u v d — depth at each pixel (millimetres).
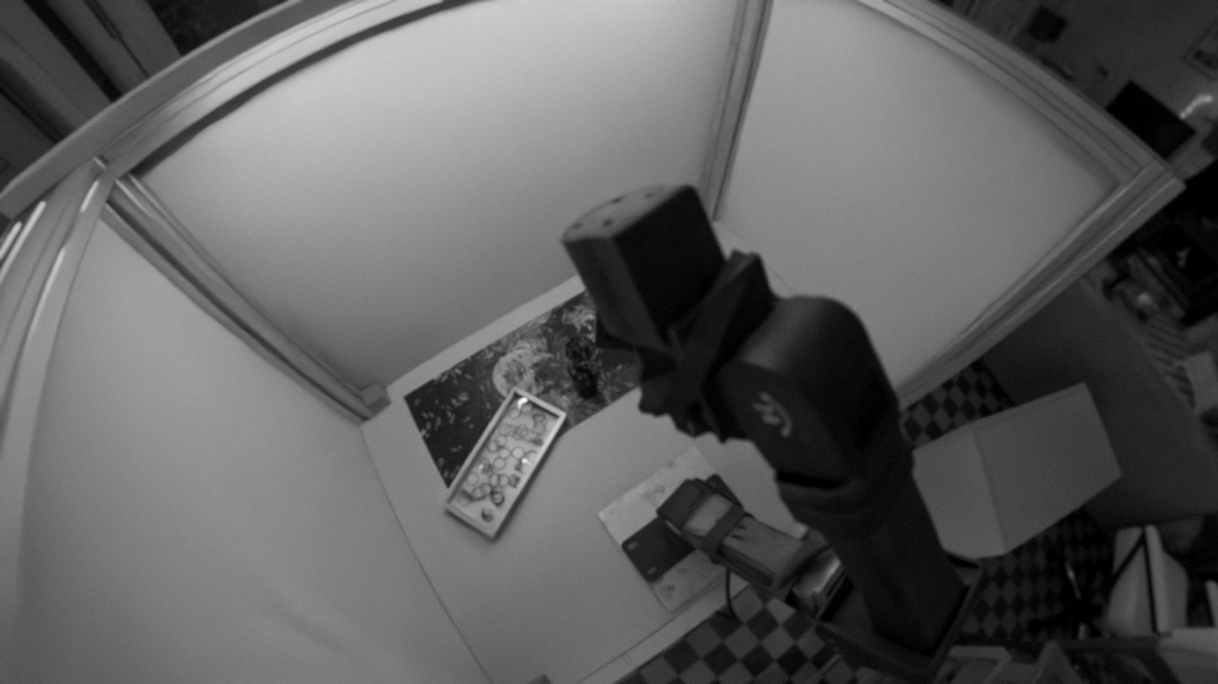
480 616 536
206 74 149
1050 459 747
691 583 556
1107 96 2095
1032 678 512
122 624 100
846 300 696
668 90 562
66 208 129
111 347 171
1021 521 680
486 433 641
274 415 396
